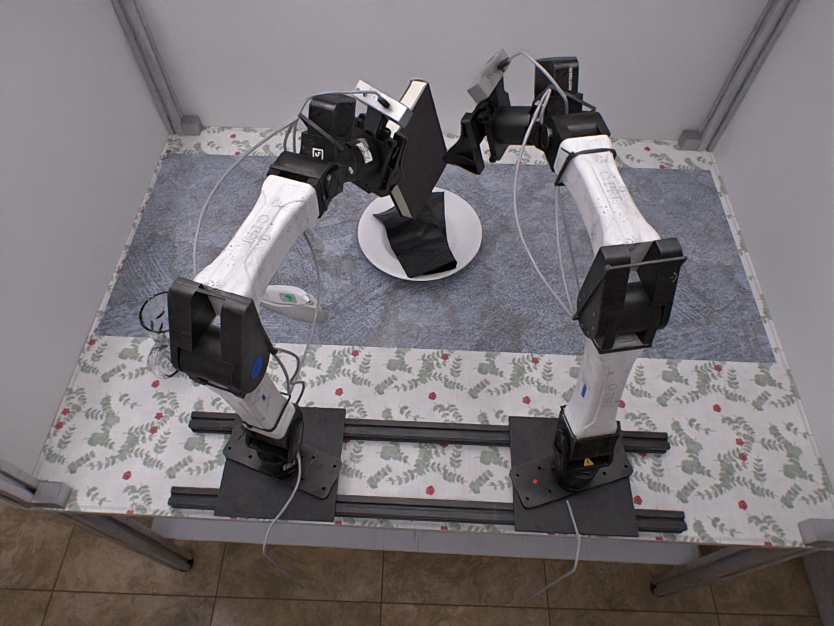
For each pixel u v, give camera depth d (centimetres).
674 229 129.2
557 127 73.8
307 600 155.5
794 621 152.1
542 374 109.5
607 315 66.0
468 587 157.0
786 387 107.9
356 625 152.1
